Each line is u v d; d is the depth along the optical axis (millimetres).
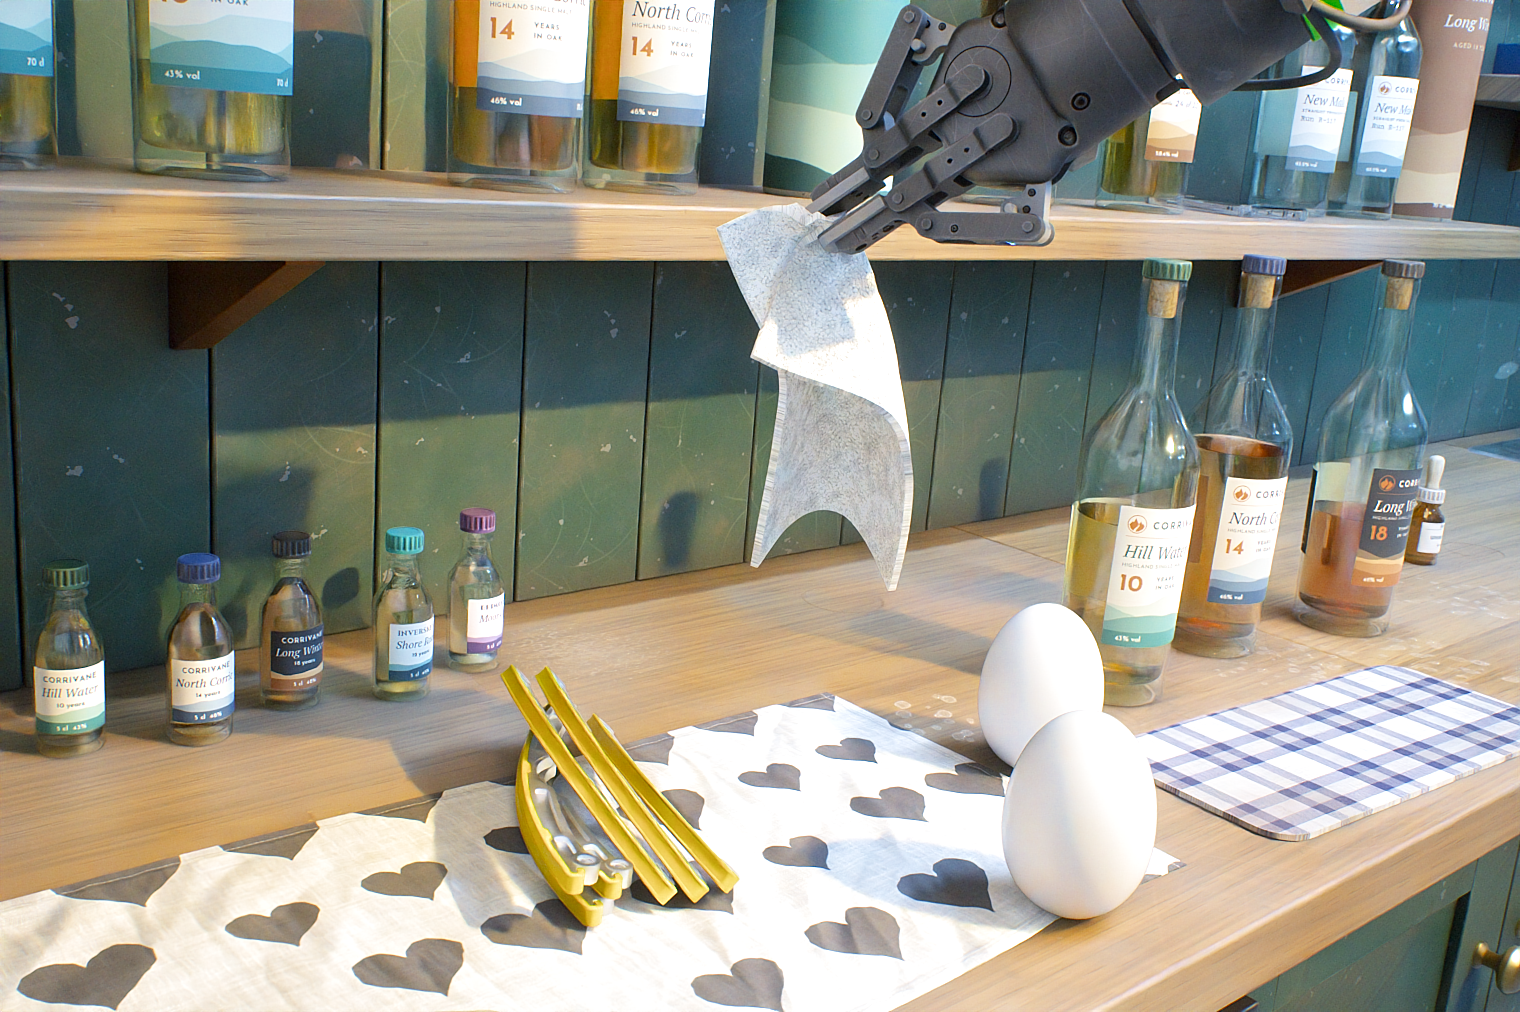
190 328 873
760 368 1224
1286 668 1117
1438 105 1599
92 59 838
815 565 1274
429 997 624
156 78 732
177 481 924
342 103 938
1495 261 2083
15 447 860
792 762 879
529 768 763
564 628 1072
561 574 1137
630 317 1124
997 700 874
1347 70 1435
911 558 1318
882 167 706
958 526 1438
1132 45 634
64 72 830
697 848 725
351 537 1012
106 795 774
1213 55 625
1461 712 1046
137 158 865
